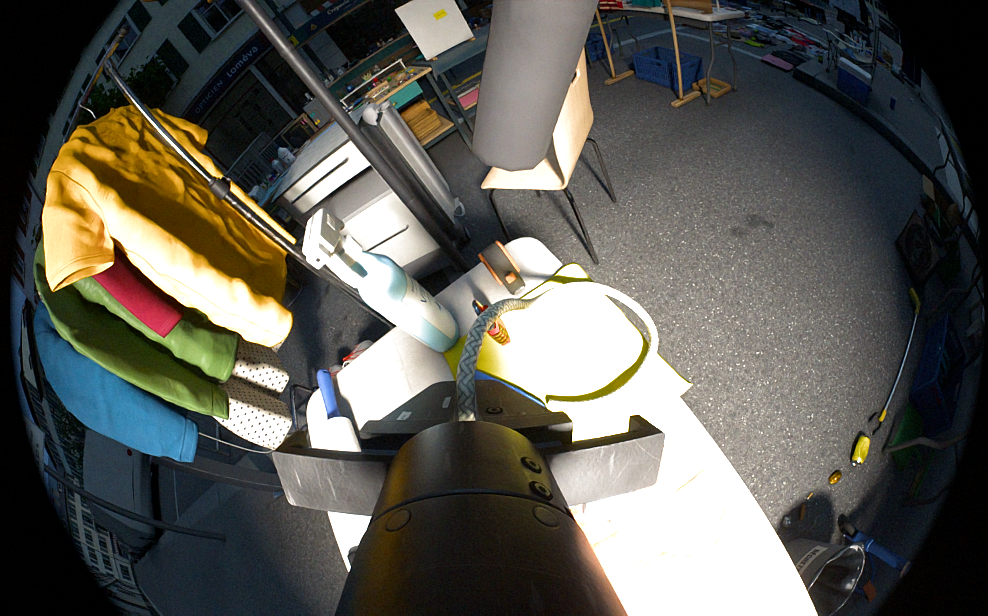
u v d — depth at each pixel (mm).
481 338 192
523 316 422
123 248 213
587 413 329
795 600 91
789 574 122
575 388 349
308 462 86
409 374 451
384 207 1133
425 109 2041
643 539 234
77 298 147
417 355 462
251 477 1032
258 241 616
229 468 940
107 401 233
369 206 1110
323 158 868
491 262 406
